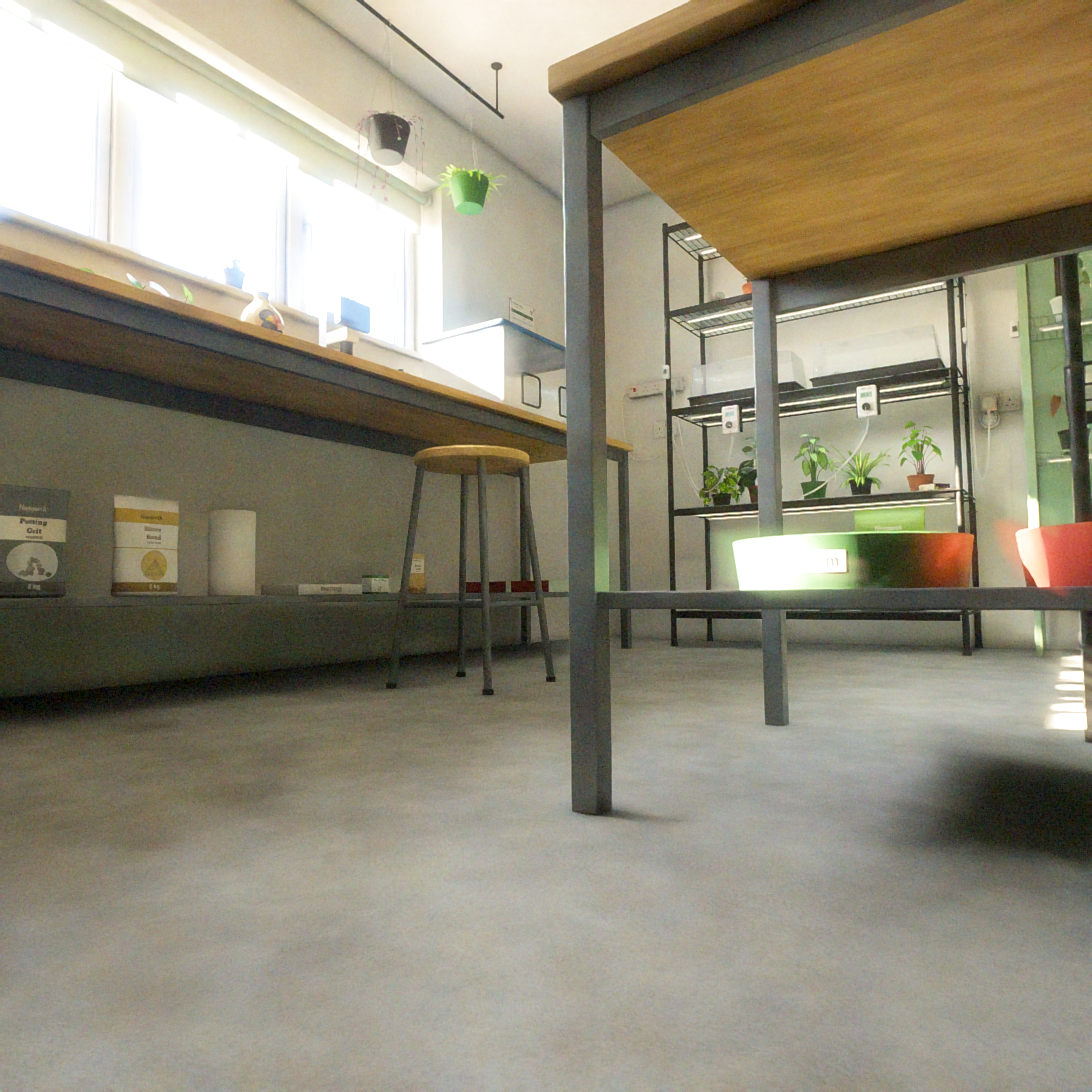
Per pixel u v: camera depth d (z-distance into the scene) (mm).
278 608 2650
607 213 4382
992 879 670
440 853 753
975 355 3321
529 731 1407
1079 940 553
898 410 3480
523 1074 406
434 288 3451
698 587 3968
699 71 856
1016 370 3234
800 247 1363
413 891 658
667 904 624
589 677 887
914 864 708
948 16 816
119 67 2378
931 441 3399
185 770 1124
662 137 1028
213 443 2477
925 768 1084
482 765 1134
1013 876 676
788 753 1193
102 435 2193
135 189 2483
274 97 2832
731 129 1012
